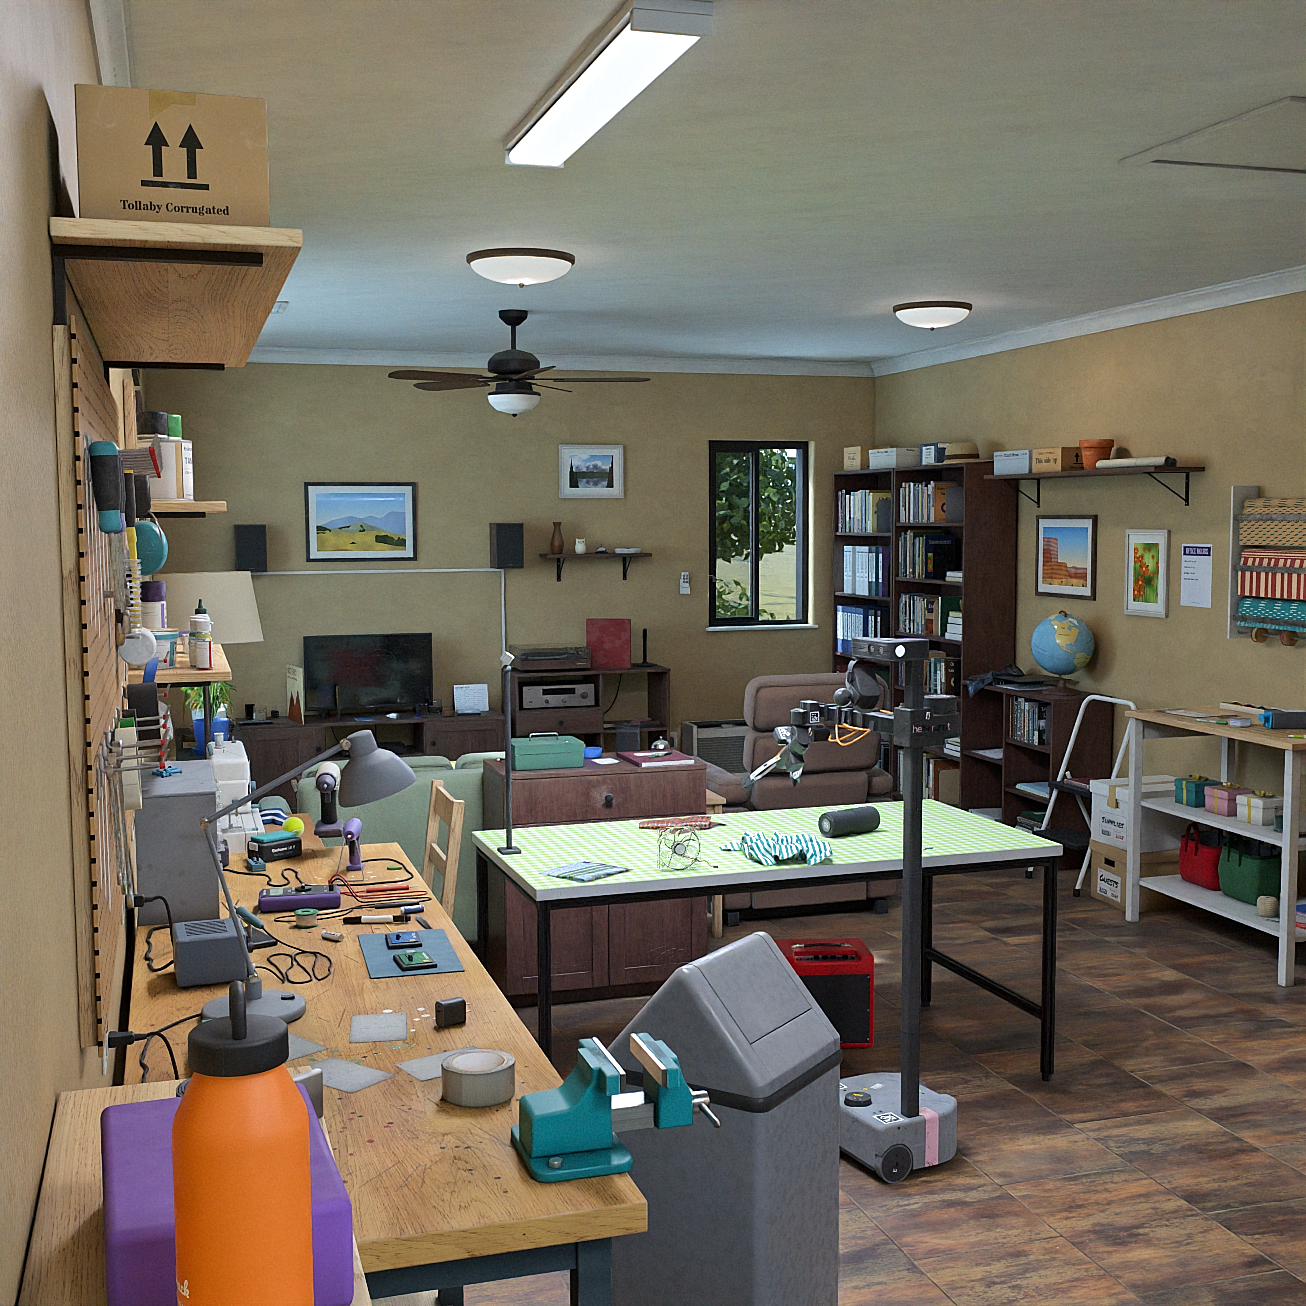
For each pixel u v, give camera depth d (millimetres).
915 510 8901
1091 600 7724
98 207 1677
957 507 8636
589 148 4137
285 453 8996
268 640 9057
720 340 8692
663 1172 3082
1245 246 5711
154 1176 1027
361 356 9051
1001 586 8396
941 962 5341
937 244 5636
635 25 2923
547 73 3434
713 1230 3028
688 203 4872
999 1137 4331
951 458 8465
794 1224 3080
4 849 1041
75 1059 1630
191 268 1834
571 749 5499
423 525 9267
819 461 9983
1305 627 6140
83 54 2560
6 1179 992
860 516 9604
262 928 2969
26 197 1380
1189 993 5620
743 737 9759
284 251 1720
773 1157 2991
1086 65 3394
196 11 3002
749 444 9912
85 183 1671
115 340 2571
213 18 3044
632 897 4271
